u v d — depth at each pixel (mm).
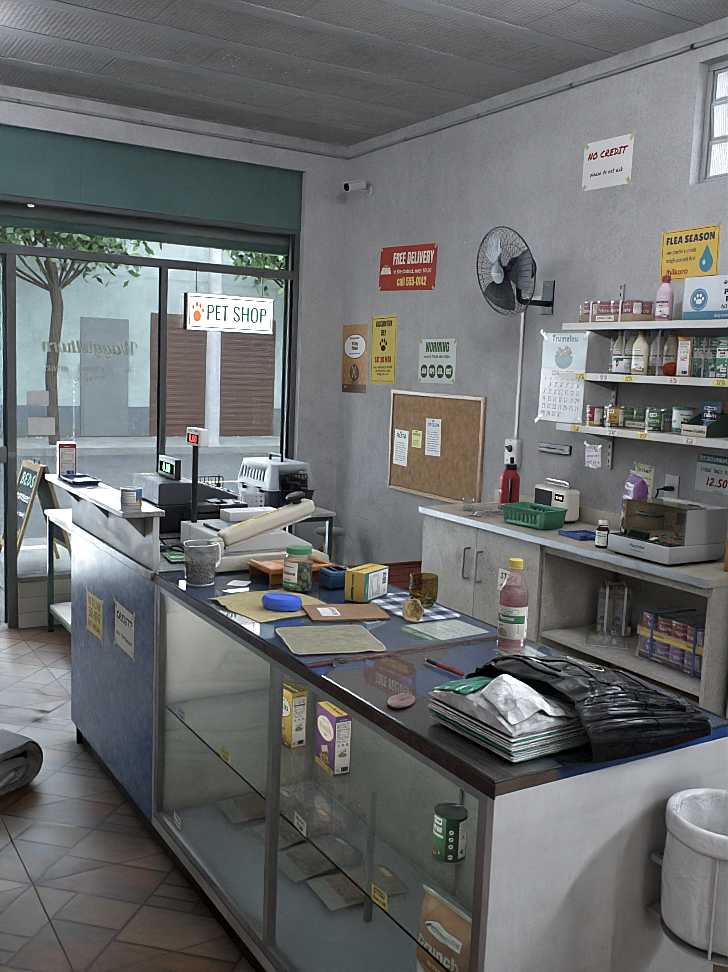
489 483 5043
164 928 2661
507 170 4845
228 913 2527
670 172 3967
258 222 5963
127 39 4262
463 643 2318
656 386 4064
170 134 5560
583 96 4377
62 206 5344
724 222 3749
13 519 5418
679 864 1652
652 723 1691
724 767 1864
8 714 4179
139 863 2996
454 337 5266
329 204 6155
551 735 1647
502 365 4924
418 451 5571
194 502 3339
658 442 4064
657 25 3821
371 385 6018
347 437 6292
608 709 1666
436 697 1768
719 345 3576
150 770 3042
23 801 3377
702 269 3842
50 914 2705
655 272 4050
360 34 4066
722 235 3759
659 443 4059
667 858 1687
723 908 1609
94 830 3192
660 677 3506
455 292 5246
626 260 4186
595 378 4046
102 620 3454
